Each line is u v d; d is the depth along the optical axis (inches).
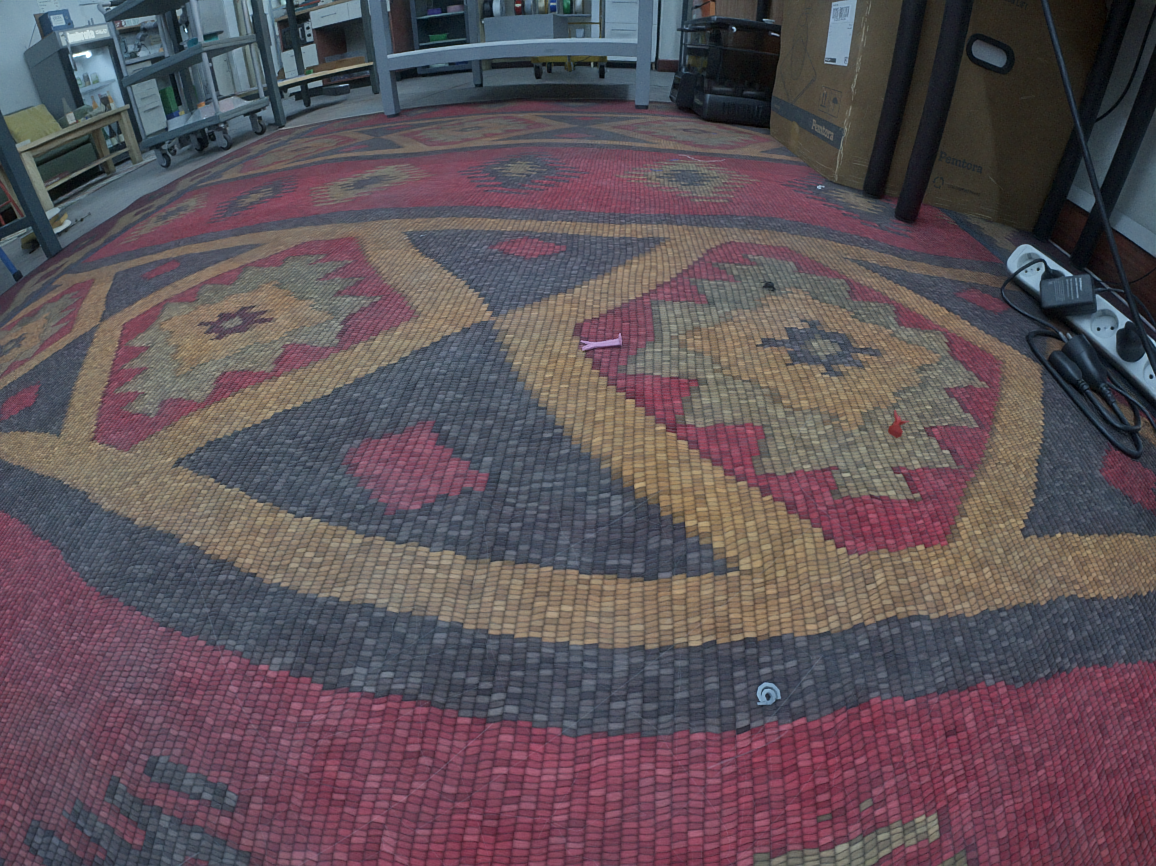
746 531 9.56
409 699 7.05
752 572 8.85
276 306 16.62
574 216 22.56
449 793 5.96
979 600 7.92
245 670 7.03
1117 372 14.52
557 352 14.10
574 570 8.99
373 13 44.80
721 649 7.75
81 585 7.55
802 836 5.29
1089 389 13.47
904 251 21.45
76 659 6.25
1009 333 16.12
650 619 8.23
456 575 8.86
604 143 35.90
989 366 14.20
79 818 4.06
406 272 18.09
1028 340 15.56
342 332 14.95
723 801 5.85
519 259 18.81
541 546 9.38
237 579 8.40
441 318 15.49
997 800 4.97
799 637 7.81
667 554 9.22
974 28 19.72
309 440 11.37
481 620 8.20
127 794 4.72
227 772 5.59
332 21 115.89
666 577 8.85
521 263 18.53
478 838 5.47
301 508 9.84
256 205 28.48
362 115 62.37
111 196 50.94
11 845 3.19
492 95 70.00
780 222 22.97
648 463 10.96
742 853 5.22
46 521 8.71
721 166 31.32
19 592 6.96
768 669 7.42
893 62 22.14
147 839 4.28
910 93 24.29
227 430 11.57
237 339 15.01
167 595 7.86
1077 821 4.19
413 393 12.72
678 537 9.50
